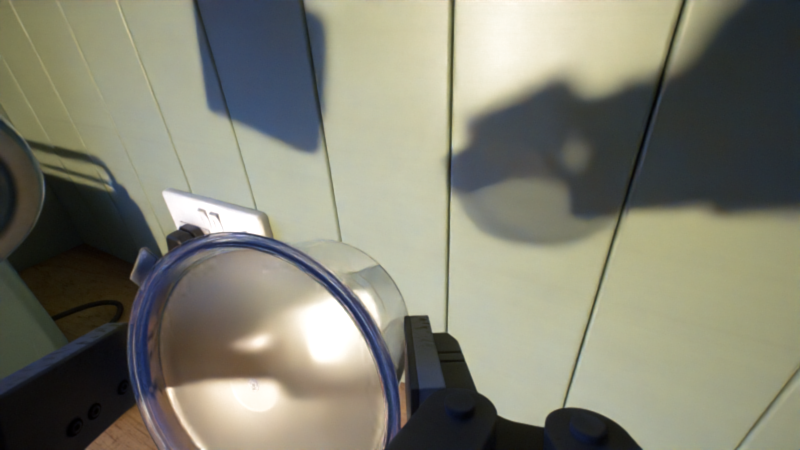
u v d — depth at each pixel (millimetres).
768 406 197
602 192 182
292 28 221
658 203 172
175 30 269
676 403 220
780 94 135
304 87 238
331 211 283
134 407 343
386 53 200
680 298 189
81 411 81
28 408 69
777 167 146
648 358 214
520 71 173
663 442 238
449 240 247
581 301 217
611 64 155
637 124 161
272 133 272
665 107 154
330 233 296
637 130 162
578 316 223
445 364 82
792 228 153
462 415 56
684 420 223
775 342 177
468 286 253
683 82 147
